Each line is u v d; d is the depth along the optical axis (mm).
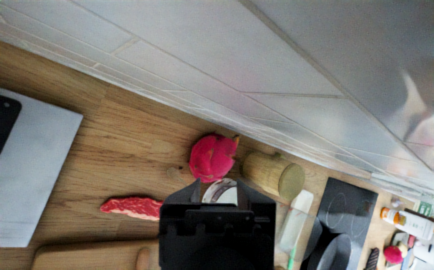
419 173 242
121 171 410
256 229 153
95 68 287
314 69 82
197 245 153
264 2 55
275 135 360
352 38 57
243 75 116
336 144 239
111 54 172
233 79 130
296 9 53
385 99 86
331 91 97
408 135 121
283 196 472
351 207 1013
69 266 363
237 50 88
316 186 815
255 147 601
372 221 1216
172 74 171
